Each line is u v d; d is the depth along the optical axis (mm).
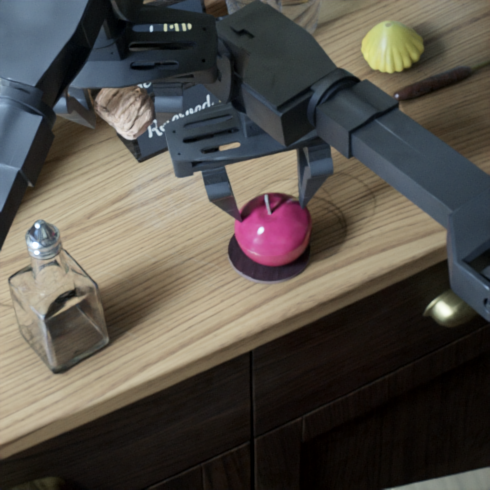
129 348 1050
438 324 1229
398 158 798
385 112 832
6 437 994
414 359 1261
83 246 1137
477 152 1182
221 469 1217
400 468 1434
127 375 1029
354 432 1313
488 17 1326
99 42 806
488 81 1253
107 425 1071
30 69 703
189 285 1095
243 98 963
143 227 1148
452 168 785
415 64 1281
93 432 1069
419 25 1325
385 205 1144
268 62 875
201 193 1174
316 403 1217
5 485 1062
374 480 1422
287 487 1312
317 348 1148
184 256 1119
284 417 1206
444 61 1281
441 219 772
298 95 849
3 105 699
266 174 1185
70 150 1229
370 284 1091
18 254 1136
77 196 1183
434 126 1213
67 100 876
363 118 826
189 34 839
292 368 1151
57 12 718
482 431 1479
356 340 1173
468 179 776
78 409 1011
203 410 1127
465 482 1009
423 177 782
